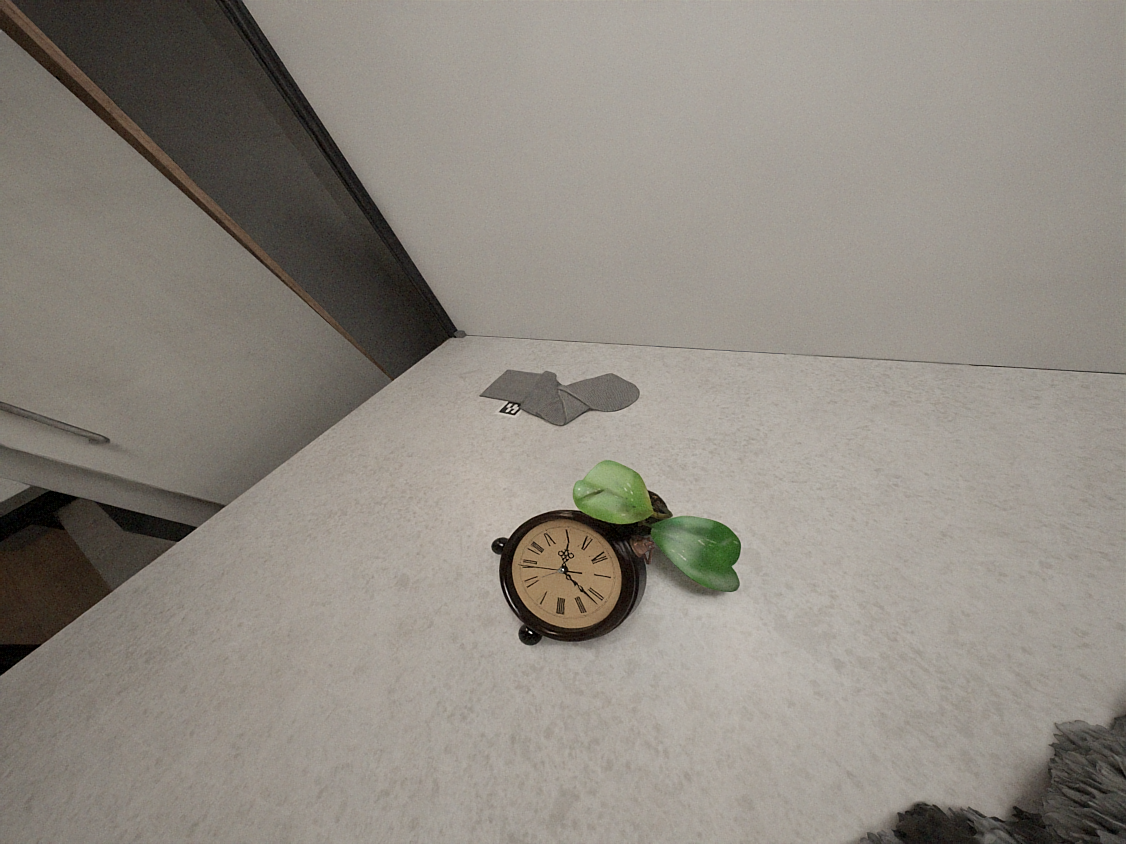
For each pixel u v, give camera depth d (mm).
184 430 552
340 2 365
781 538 333
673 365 578
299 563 409
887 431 405
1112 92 254
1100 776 177
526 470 458
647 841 211
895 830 192
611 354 638
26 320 415
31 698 344
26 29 426
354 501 470
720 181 384
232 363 613
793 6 270
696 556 277
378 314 1516
